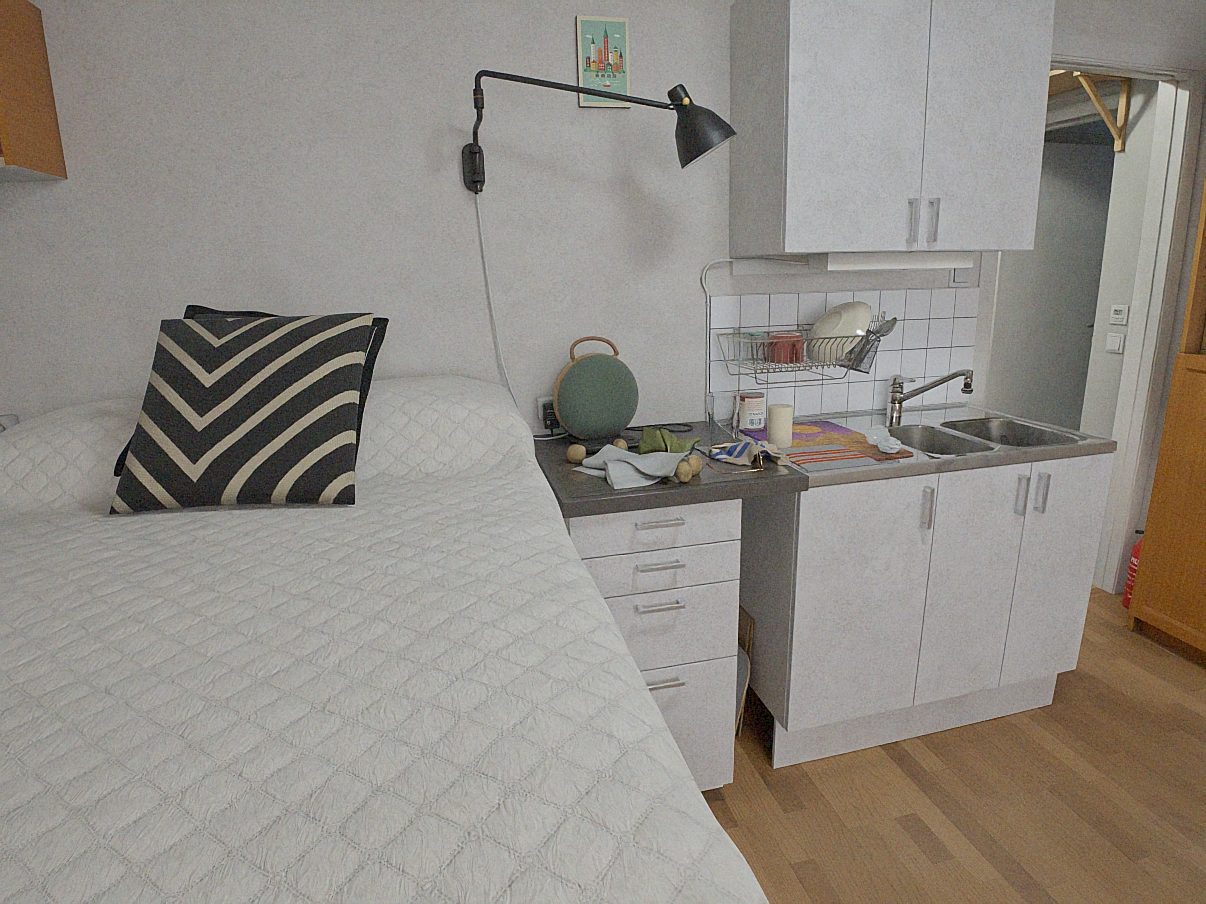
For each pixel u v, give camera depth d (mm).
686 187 1992
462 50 1766
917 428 2121
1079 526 1891
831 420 2215
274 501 1168
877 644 1819
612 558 1537
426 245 1867
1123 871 1516
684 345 2111
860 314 1986
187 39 1615
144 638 749
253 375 1214
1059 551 1896
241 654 713
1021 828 1665
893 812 1745
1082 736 1982
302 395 1213
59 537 1054
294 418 1192
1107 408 2865
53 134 1567
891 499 1712
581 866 420
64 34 1550
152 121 1641
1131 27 2198
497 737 543
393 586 841
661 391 2130
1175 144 2385
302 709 607
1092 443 1828
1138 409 2644
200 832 468
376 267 1851
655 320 2070
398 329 1905
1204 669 2266
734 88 1921
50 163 1549
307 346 1257
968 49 1717
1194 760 1847
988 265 2283
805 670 1783
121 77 1602
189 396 1189
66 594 856
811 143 1684
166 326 1302
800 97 1649
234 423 1174
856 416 2261
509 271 1936
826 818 1738
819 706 1826
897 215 1786
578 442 1877
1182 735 1952
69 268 1677
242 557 964
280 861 439
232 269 1769
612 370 1867
